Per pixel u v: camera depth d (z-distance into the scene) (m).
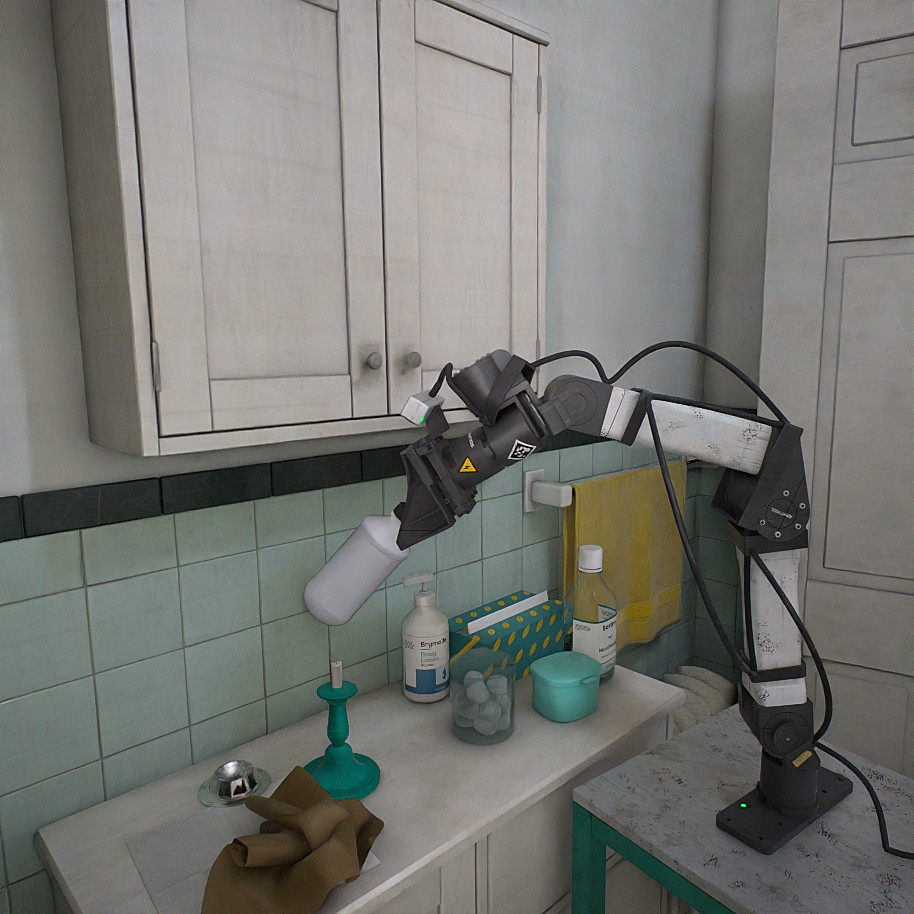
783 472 0.761
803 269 1.383
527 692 1.121
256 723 1.024
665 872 0.803
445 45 0.925
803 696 0.818
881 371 1.340
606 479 1.417
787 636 0.817
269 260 0.794
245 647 0.999
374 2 0.846
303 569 1.051
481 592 1.318
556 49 1.316
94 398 0.806
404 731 1.012
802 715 0.821
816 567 1.449
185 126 0.712
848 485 1.395
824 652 1.456
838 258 1.356
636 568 1.521
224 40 0.736
